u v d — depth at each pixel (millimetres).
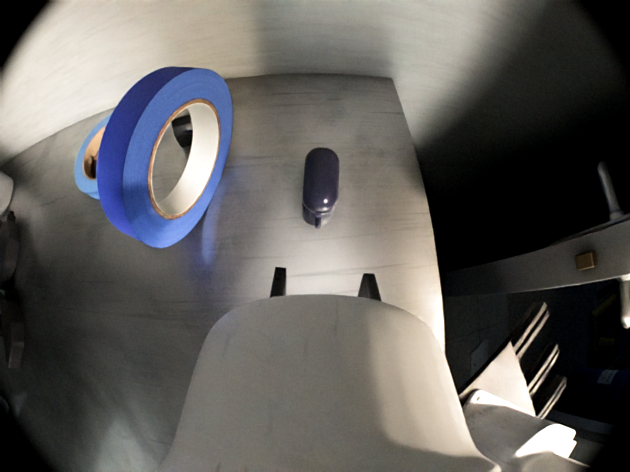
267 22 179
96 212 198
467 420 151
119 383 163
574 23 93
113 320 177
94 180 187
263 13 168
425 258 214
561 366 1062
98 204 200
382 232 216
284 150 226
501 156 449
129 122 91
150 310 184
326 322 55
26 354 142
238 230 207
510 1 115
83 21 96
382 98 252
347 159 229
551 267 166
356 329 54
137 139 96
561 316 1148
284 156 225
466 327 1093
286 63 237
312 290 201
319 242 210
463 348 1067
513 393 163
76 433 131
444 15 162
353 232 214
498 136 375
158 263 194
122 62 172
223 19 165
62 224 190
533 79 215
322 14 175
